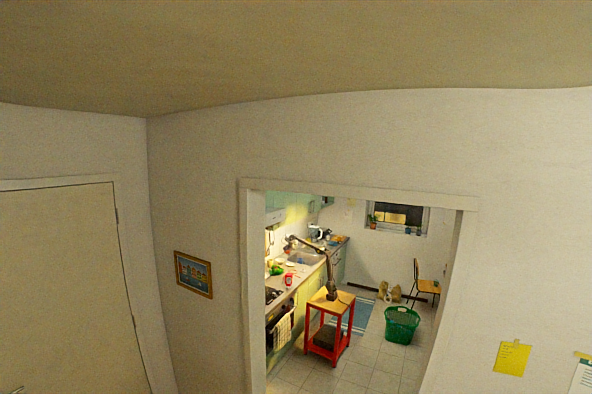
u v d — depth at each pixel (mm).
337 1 361
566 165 613
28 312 1013
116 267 1454
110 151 1372
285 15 412
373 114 885
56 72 605
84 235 1265
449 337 837
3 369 946
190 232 1475
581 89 571
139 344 1616
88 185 1263
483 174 740
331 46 536
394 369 2425
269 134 1110
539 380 707
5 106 893
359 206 4088
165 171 1515
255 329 1387
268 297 2278
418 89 798
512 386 751
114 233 1431
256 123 1134
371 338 2959
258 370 1465
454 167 782
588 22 333
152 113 1387
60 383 1139
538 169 654
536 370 709
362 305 3715
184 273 1558
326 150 994
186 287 1556
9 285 946
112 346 1429
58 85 721
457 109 749
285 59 625
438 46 478
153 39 483
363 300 3858
